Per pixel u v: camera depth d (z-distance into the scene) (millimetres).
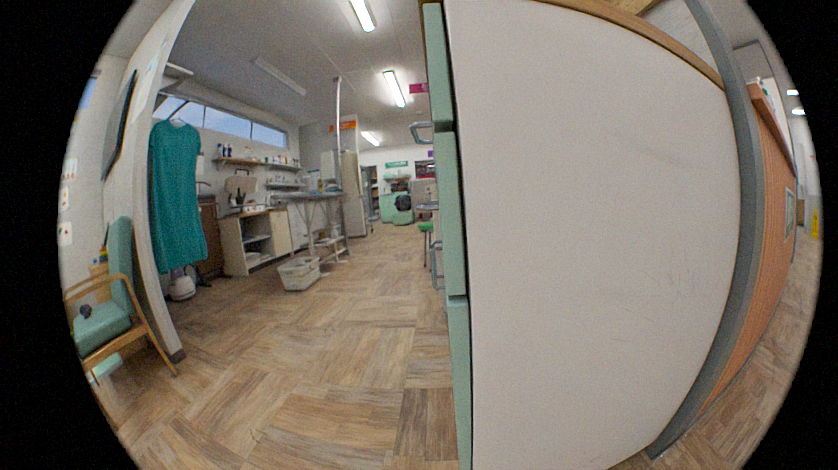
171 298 1210
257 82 2106
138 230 442
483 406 180
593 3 118
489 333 167
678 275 163
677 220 154
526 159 148
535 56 135
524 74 138
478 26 131
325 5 1258
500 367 172
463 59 137
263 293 1665
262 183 3148
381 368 846
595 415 191
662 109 138
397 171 7566
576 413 188
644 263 160
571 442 200
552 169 149
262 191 3154
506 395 178
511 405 181
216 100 1848
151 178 638
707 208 152
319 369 810
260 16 1044
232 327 1042
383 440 493
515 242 156
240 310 1295
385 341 1051
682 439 198
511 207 153
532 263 159
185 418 281
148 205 633
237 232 2103
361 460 410
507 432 189
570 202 152
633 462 239
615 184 150
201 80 1413
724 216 153
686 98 133
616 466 257
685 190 149
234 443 317
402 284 1843
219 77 1582
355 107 3899
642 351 177
